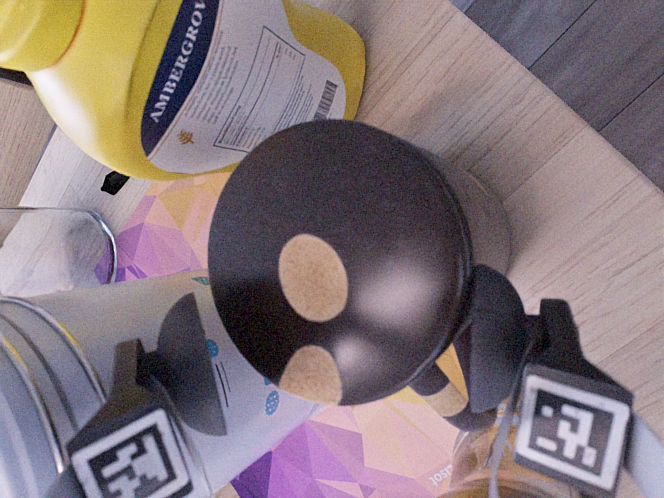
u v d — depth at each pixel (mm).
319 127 119
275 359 129
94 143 142
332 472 276
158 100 141
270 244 125
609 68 802
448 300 106
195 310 112
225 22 148
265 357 131
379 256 111
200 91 153
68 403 123
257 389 188
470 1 904
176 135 158
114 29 117
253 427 187
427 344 109
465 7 909
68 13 110
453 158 227
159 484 91
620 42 790
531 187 211
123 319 157
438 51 226
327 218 116
